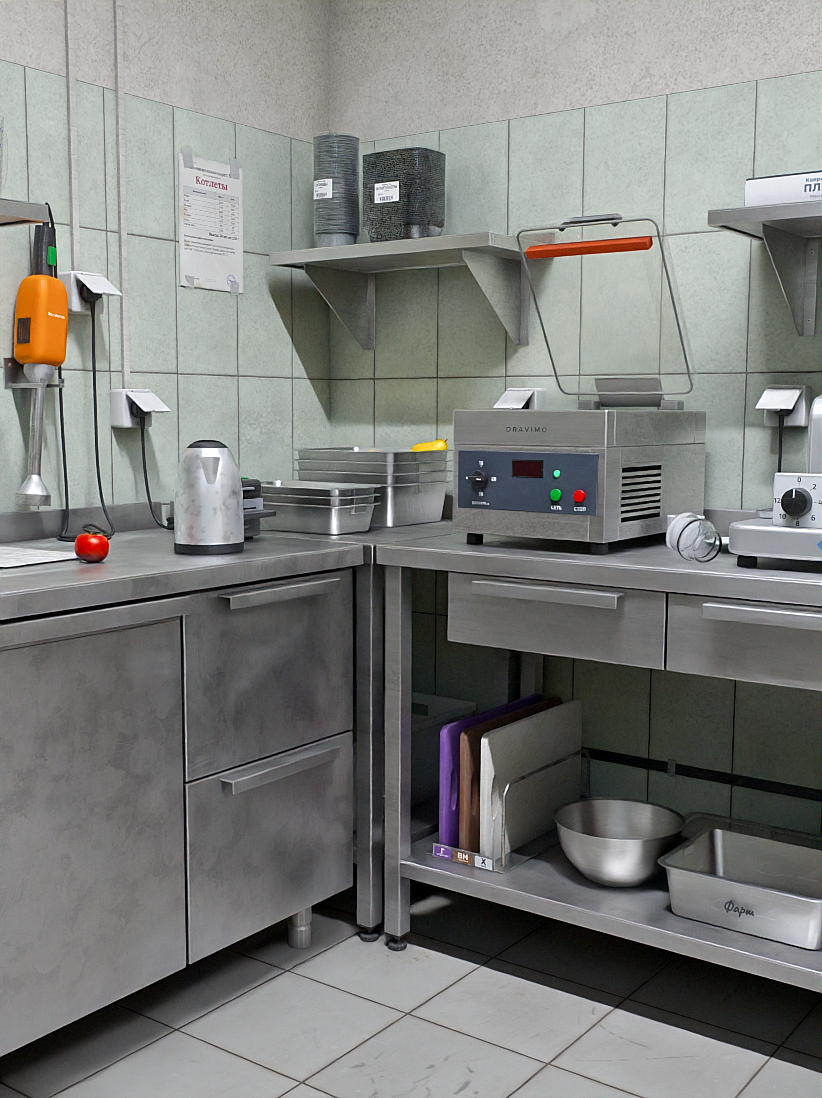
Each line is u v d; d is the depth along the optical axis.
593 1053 2.175
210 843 2.233
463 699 3.154
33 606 1.858
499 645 2.357
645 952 2.584
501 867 2.502
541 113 2.871
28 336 2.457
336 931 2.682
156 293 2.808
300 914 2.584
